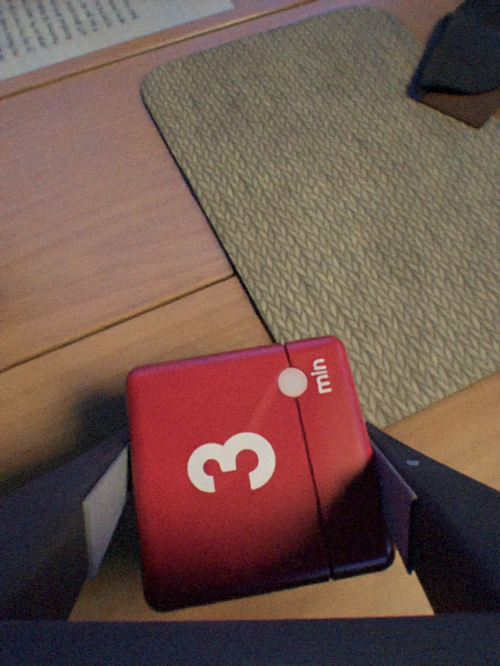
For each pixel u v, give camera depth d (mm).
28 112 259
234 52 273
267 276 209
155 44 281
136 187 235
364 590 161
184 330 202
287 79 262
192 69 267
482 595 68
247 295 209
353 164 236
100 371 195
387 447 122
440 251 214
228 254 215
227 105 254
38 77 271
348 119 249
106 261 217
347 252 214
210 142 243
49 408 189
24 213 230
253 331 202
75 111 258
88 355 198
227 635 52
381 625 53
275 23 288
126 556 166
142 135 250
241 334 201
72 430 185
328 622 54
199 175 234
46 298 210
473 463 178
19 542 76
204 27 287
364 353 194
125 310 207
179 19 290
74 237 223
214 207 226
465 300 203
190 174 234
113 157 244
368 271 210
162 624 54
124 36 284
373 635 52
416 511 95
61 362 197
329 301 204
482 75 252
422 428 184
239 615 158
